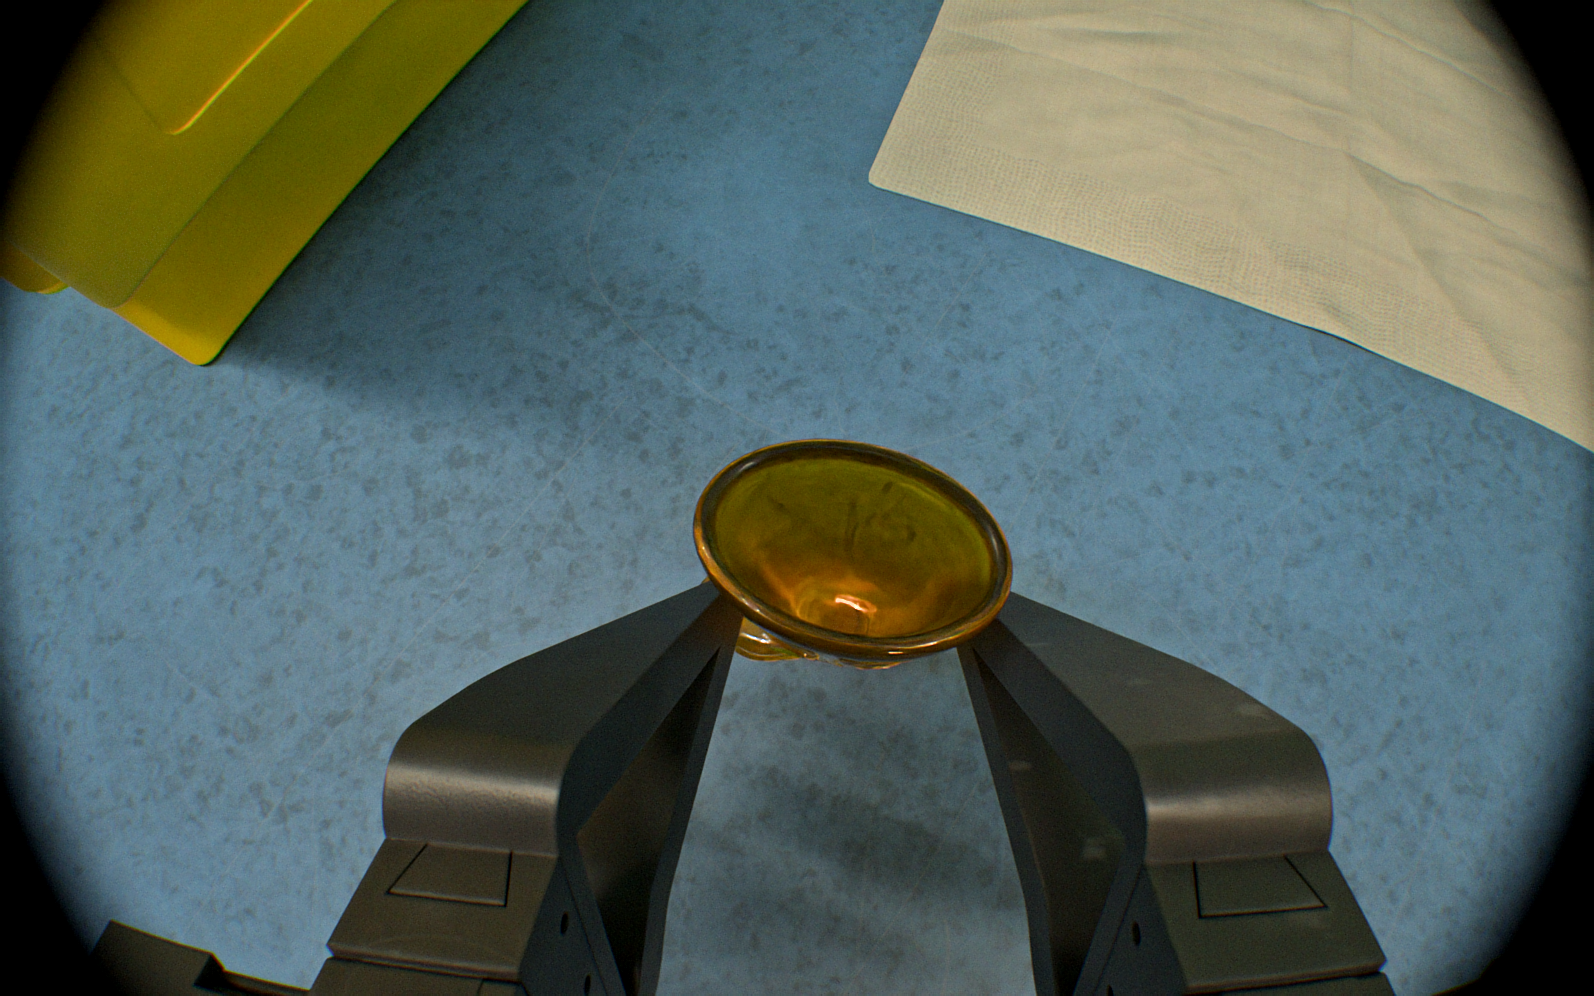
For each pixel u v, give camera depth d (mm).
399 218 231
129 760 179
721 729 179
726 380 209
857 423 203
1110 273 216
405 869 68
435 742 73
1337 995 53
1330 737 173
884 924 165
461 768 71
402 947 60
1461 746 170
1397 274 213
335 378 213
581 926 75
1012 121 234
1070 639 100
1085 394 204
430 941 61
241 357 217
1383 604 183
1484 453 195
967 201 224
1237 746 68
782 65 245
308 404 211
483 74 250
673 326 215
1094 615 185
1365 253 214
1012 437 201
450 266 224
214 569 196
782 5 255
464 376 212
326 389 212
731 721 180
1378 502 191
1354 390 202
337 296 223
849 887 167
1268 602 184
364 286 223
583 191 231
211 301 205
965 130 233
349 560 196
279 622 191
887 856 169
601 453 203
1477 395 200
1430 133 231
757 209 227
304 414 210
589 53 251
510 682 87
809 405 205
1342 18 244
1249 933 58
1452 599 182
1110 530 192
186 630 191
